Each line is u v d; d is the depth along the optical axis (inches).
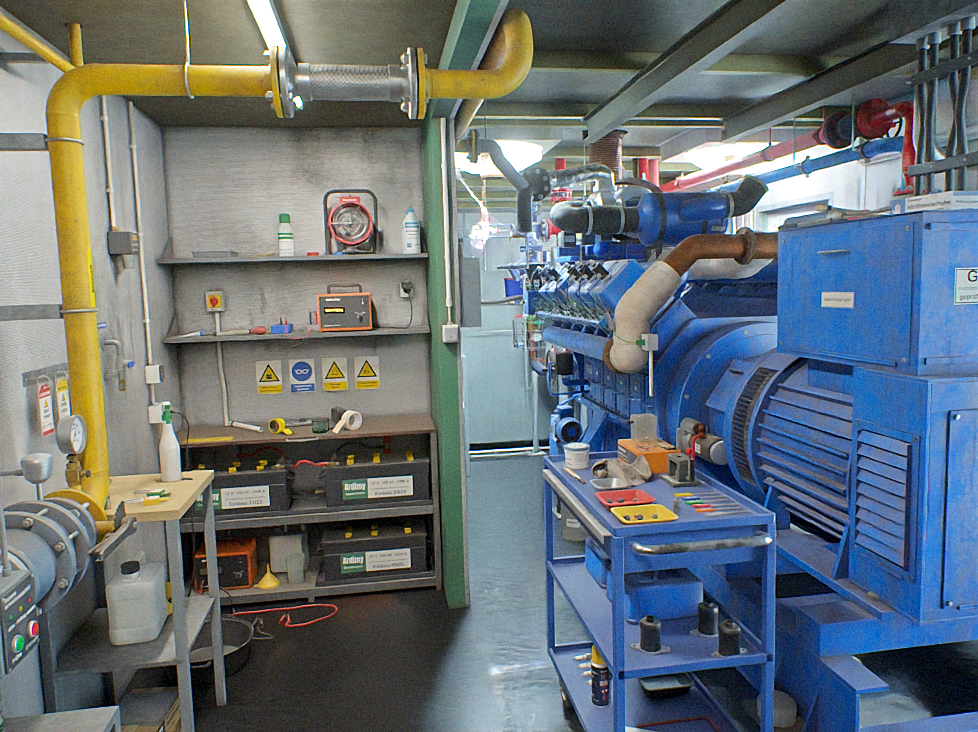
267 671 111.31
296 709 101.03
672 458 87.10
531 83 151.85
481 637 120.04
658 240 171.49
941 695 99.89
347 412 137.32
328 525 151.77
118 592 86.98
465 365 216.17
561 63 130.98
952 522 76.64
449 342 126.33
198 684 107.79
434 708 100.31
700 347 132.75
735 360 128.89
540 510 185.75
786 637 87.86
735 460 116.03
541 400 253.40
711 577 107.51
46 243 88.10
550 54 130.51
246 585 135.78
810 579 139.04
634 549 68.66
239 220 143.11
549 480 93.69
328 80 74.37
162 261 131.66
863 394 84.70
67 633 89.09
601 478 88.74
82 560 62.62
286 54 72.80
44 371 85.82
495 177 198.29
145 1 79.36
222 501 132.23
